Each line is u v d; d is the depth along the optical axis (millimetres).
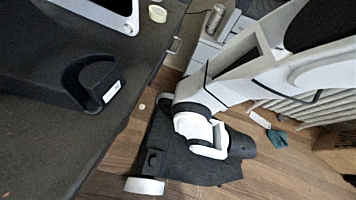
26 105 180
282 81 211
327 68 176
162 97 893
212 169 729
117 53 271
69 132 172
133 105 221
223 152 629
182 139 772
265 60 210
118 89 213
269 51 217
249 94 277
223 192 839
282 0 756
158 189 608
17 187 143
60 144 164
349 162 1111
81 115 186
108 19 295
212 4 884
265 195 910
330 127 1452
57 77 148
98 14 291
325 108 1050
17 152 155
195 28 1020
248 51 303
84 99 192
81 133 174
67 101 161
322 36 194
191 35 1070
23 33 154
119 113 200
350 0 185
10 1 153
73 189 149
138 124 915
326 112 1079
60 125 174
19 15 155
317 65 176
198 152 648
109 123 188
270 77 207
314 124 1225
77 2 284
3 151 154
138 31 310
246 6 536
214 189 832
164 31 373
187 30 1046
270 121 1312
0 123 166
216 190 832
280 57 666
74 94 172
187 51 1197
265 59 211
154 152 652
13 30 150
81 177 154
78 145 167
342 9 188
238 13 557
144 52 297
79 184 153
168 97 886
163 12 395
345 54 167
